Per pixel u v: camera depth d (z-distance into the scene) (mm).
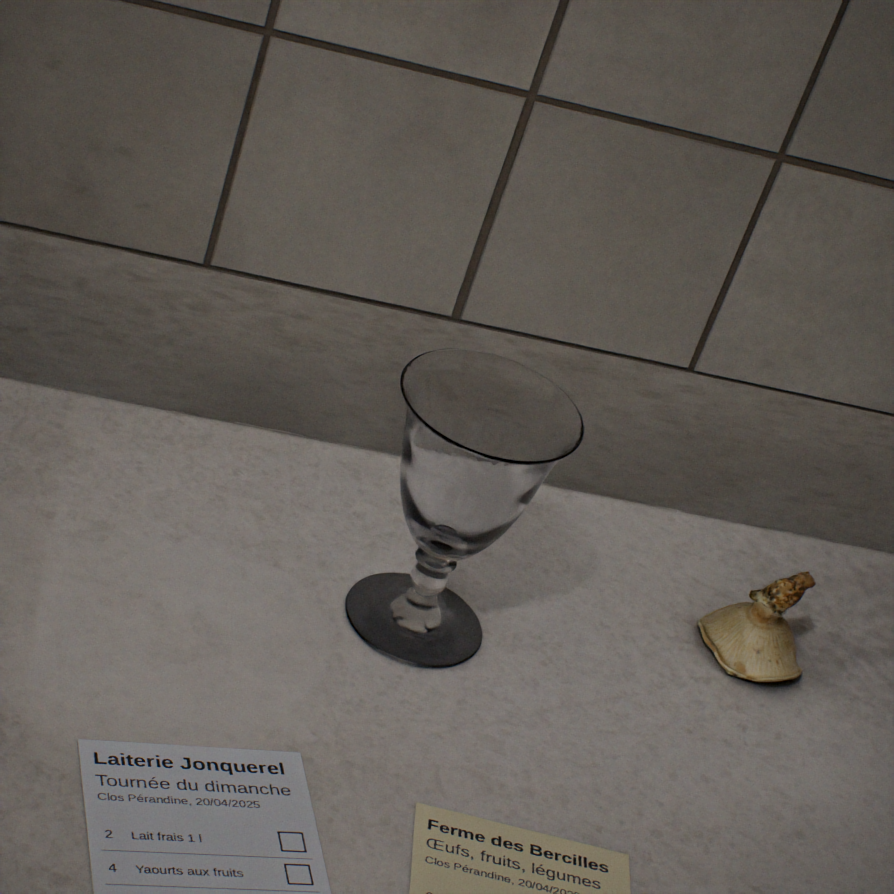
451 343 1250
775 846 1018
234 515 1107
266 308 1225
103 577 1034
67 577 1025
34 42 1117
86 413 1143
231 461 1146
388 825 950
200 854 901
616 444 1304
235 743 965
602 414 1290
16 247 1188
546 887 947
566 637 1106
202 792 931
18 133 1147
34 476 1083
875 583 1239
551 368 1267
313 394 1263
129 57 1127
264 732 977
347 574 1094
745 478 1328
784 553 1237
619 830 994
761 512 1345
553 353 1261
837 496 1343
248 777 948
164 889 878
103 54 1125
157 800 919
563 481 1317
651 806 1015
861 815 1057
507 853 958
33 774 911
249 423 1272
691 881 980
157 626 1015
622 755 1040
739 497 1336
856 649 1177
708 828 1014
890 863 1033
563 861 964
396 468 1189
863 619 1204
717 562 1208
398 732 1005
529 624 1106
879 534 1364
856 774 1084
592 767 1026
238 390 1257
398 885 921
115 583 1033
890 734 1121
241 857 906
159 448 1136
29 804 896
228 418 1268
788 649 1125
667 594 1166
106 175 1167
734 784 1048
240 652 1018
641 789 1023
